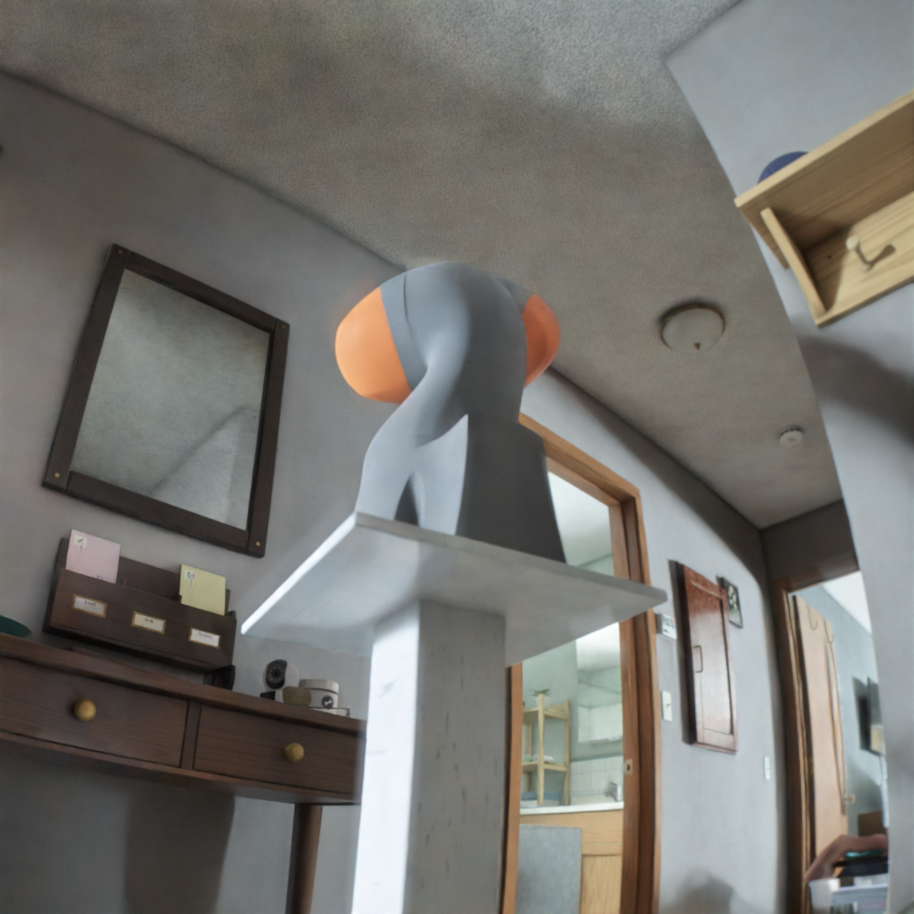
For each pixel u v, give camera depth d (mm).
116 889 1288
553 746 4168
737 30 1187
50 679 1025
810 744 3081
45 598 1394
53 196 1684
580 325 2449
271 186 2087
